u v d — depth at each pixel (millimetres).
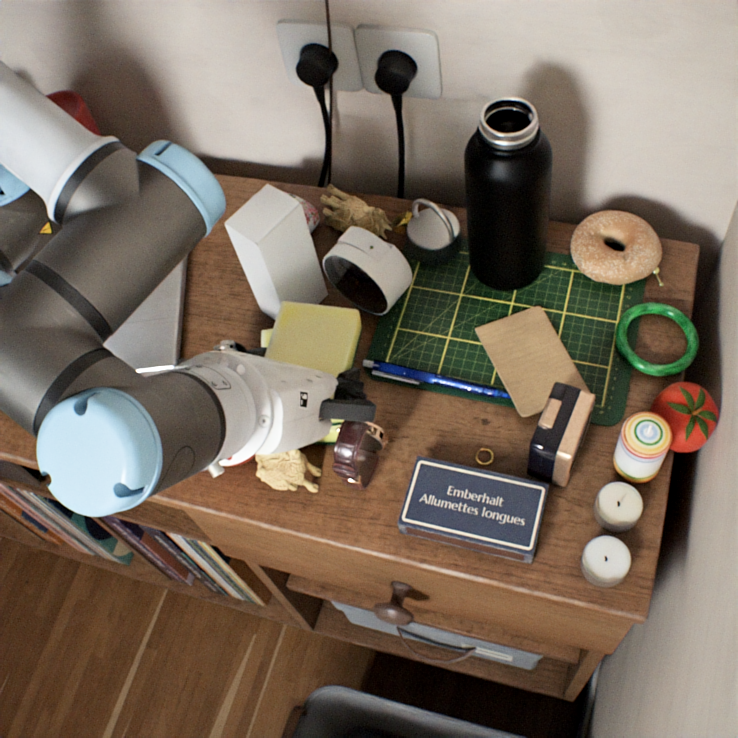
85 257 449
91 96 956
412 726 1221
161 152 485
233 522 735
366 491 718
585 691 1326
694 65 678
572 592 650
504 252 735
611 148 791
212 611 1487
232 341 744
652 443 639
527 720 1318
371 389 767
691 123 732
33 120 468
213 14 792
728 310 734
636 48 683
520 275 766
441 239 801
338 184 968
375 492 717
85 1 822
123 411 400
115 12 825
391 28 742
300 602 1188
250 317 827
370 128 871
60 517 1198
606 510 665
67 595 1540
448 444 729
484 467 713
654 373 724
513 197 672
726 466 602
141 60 878
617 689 973
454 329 783
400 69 750
